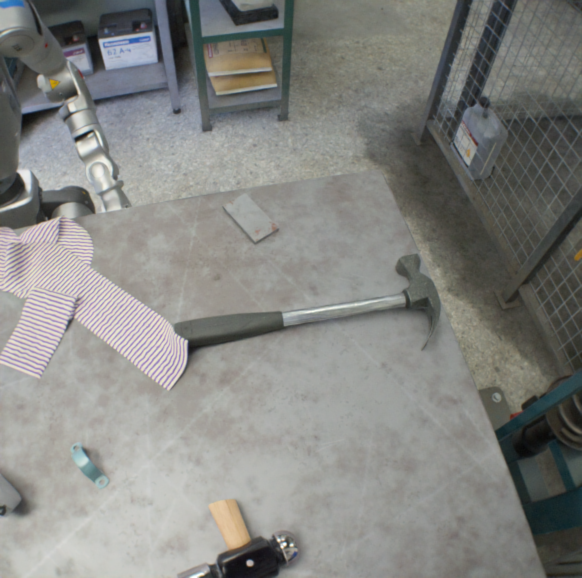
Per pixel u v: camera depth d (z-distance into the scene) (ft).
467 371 1.881
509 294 5.298
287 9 5.496
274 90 6.775
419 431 1.761
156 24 7.591
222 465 1.703
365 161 6.585
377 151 6.692
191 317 2.008
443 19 8.720
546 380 4.944
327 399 1.829
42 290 2.021
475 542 1.550
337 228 2.244
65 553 1.534
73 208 3.142
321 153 6.656
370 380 1.867
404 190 6.316
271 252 2.174
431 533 1.572
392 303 1.962
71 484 1.657
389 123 7.010
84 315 2.002
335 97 7.311
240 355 1.922
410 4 8.992
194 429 1.770
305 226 2.249
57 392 1.836
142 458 1.712
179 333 1.877
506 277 5.624
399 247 2.190
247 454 1.724
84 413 1.795
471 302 5.447
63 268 2.115
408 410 1.804
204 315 2.013
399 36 8.313
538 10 9.178
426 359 1.910
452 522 1.589
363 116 7.082
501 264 5.721
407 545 1.554
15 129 2.505
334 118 7.047
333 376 1.877
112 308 2.020
